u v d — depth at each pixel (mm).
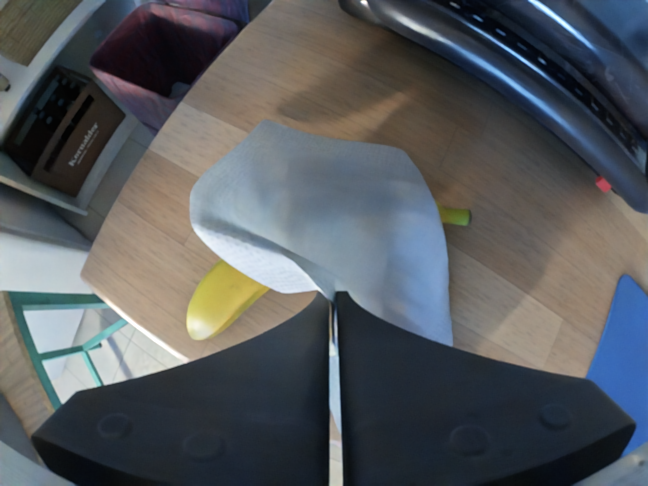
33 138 916
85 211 1086
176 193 199
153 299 188
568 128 118
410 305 185
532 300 195
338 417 126
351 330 64
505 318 193
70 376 1005
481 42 115
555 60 146
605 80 120
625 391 182
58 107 969
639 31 103
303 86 212
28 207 818
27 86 549
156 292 189
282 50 217
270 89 211
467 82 218
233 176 168
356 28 222
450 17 117
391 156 181
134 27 583
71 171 960
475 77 199
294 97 210
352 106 211
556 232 203
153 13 584
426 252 173
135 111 701
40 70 560
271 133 200
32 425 290
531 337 191
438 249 172
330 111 209
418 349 52
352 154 187
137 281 190
